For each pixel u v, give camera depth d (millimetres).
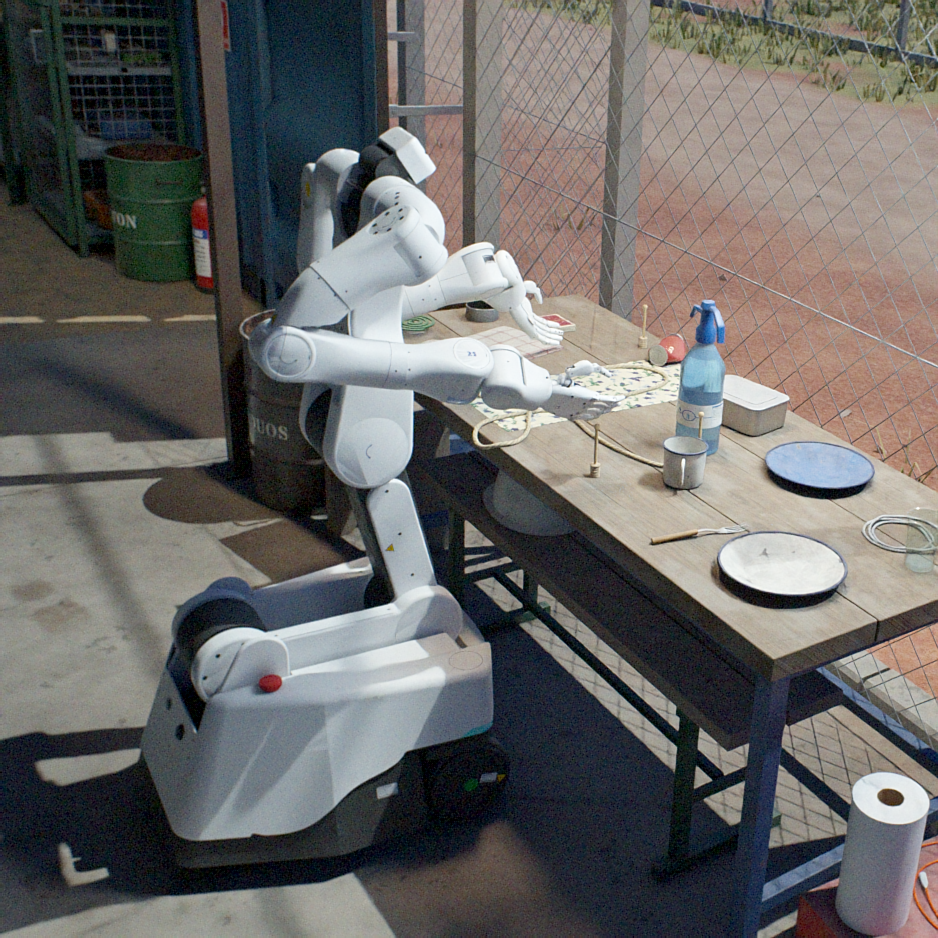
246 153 5231
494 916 2384
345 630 2437
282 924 2311
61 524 3519
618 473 2468
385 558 2468
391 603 2522
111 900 2319
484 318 3181
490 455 2557
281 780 2336
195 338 4905
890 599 2133
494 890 2444
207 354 4769
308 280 1979
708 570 2156
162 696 2475
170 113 5853
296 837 2372
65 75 5335
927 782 2893
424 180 5810
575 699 3036
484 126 4026
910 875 2028
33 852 2404
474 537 3707
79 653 2989
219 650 2297
